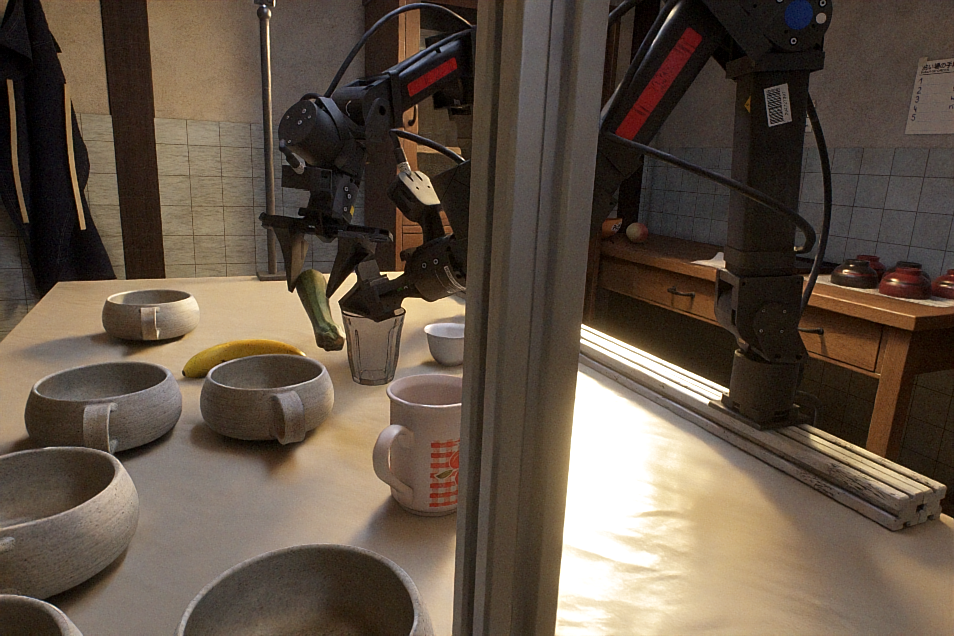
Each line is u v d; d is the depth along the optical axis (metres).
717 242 2.578
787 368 0.621
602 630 0.388
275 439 0.610
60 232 1.947
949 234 1.792
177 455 0.585
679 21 0.550
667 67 0.560
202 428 0.643
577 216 0.130
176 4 2.017
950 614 0.416
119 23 1.964
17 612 0.313
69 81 1.952
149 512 0.492
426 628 0.310
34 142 1.876
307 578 0.371
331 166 0.788
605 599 0.416
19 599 0.308
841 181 2.077
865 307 1.504
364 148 0.825
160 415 0.587
